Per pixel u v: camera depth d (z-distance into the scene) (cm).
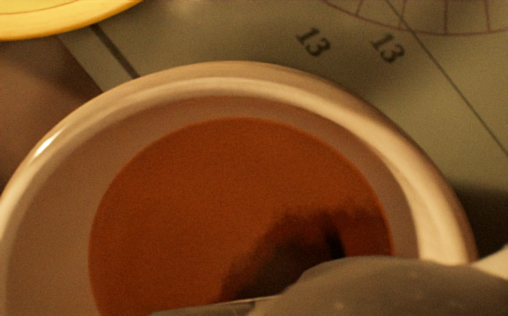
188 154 19.3
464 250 16.5
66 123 16.6
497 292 7.1
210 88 16.3
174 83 16.3
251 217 19.4
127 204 19.5
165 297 19.8
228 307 13.8
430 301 6.8
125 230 19.6
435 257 17.4
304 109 16.6
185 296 19.7
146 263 19.7
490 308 6.9
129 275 19.7
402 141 16.3
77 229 19.1
